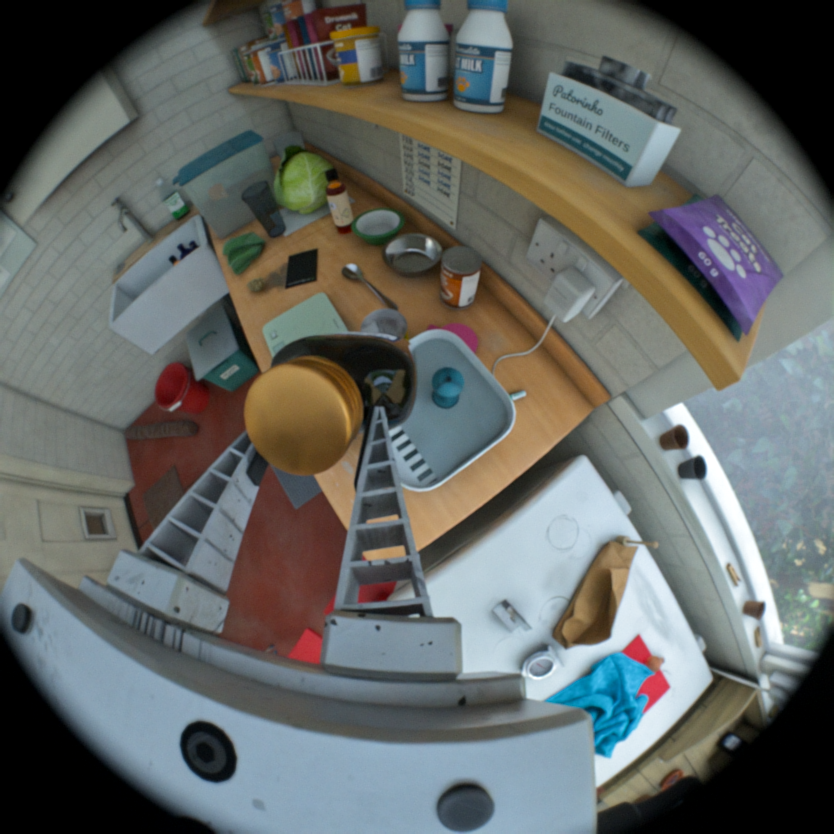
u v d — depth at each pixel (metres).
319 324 0.540
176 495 1.307
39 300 0.515
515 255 0.457
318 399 0.066
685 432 0.366
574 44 0.113
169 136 0.516
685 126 0.107
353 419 0.072
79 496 0.930
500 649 0.396
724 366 0.099
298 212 0.701
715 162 0.109
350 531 0.060
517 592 0.429
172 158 0.599
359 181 0.708
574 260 0.327
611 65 0.077
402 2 0.156
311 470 0.072
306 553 1.229
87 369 0.948
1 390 0.481
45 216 0.338
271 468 1.357
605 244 0.129
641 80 0.078
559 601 0.418
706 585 0.368
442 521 0.445
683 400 0.320
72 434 0.951
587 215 0.127
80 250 0.564
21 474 0.551
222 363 1.247
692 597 0.422
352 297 0.583
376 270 0.605
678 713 0.278
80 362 0.887
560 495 0.477
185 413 1.468
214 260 0.796
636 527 0.557
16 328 0.464
